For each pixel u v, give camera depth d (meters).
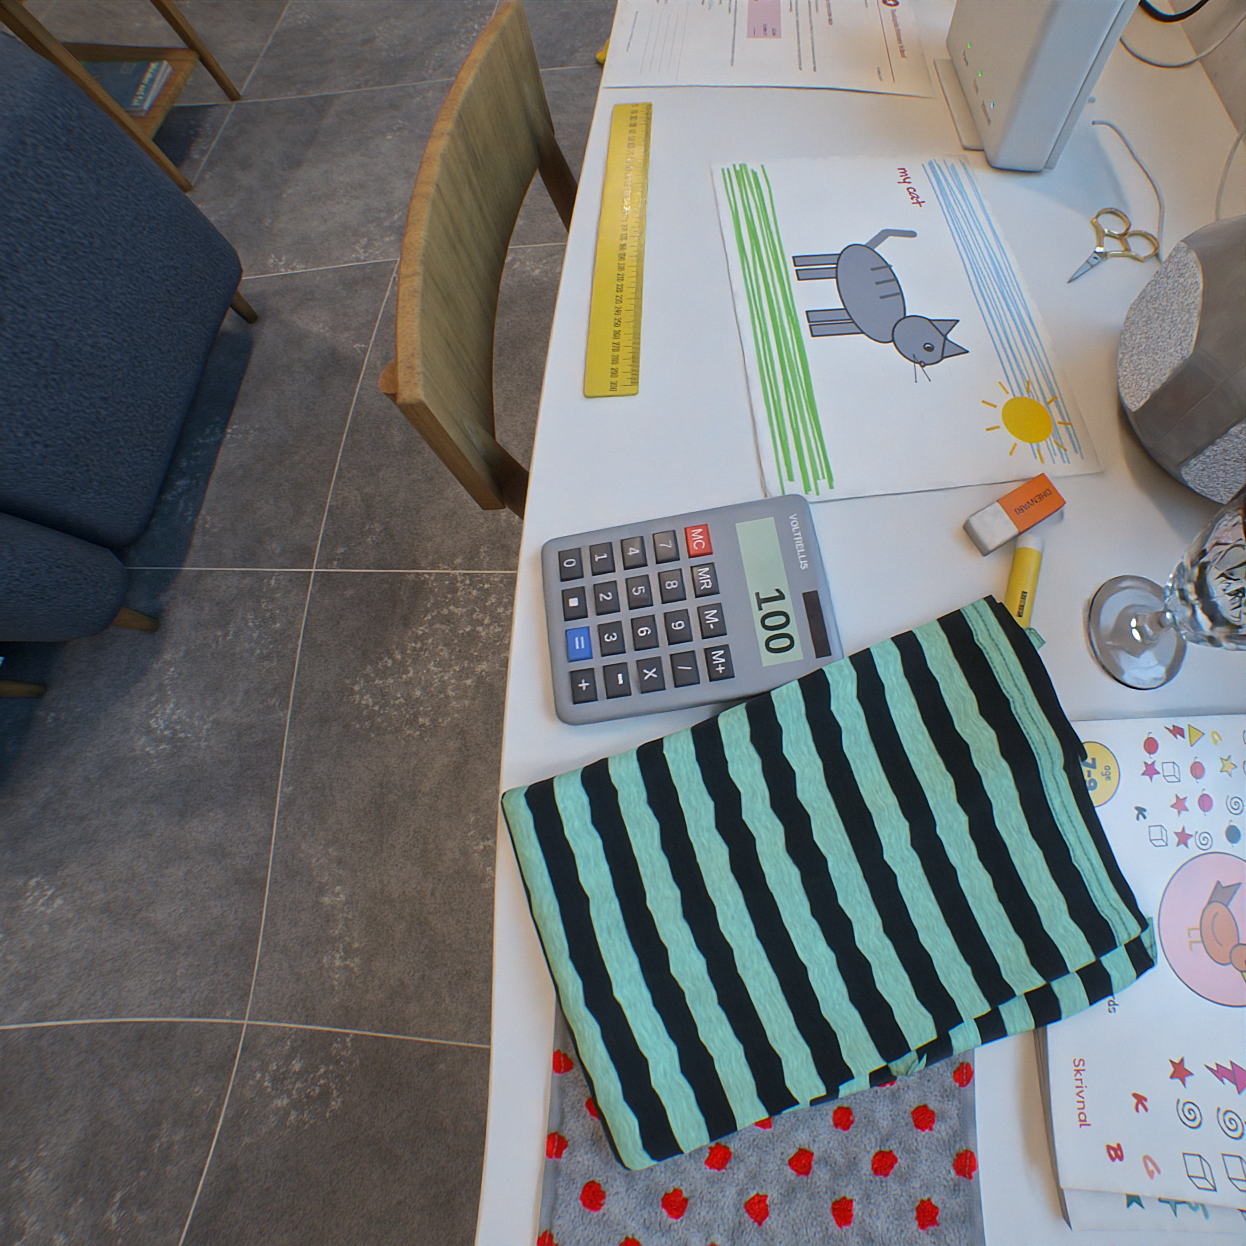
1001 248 0.431
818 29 0.536
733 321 0.408
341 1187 0.792
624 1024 0.253
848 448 0.373
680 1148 0.232
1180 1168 0.235
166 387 1.039
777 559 0.332
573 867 0.284
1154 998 0.257
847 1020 0.257
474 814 0.989
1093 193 0.458
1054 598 0.342
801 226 0.437
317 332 1.342
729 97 0.498
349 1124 0.818
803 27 0.538
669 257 0.429
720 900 0.278
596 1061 0.246
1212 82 0.545
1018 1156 0.246
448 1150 0.806
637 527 0.343
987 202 0.448
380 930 0.919
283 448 1.235
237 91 1.693
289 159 1.584
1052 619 0.338
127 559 1.152
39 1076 0.847
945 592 0.344
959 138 0.475
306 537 1.163
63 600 0.859
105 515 0.932
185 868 0.945
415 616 1.106
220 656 1.080
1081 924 0.262
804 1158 0.245
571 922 0.271
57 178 0.846
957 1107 0.251
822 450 0.373
